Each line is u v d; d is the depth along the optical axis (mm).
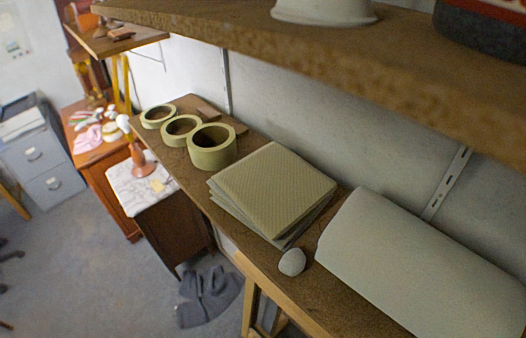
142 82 1234
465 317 191
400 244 250
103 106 1612
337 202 442
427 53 112
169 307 1332
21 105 1569
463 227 328
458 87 81
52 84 1930
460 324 192
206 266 1556
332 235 285
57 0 1366
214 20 164
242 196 392
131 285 1419
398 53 108
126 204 1003
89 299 1311
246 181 416
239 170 437
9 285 1275
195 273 1500
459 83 84
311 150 514
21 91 1738
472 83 85
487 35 114
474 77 91
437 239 250
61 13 1431
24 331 1066
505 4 98
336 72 114
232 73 592
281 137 569
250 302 920
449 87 81
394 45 118
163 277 1481
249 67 535
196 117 619
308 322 664
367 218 277
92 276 1436
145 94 1289
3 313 1115
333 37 125
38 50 1710
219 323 1277
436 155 320
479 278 206
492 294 192
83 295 1325
